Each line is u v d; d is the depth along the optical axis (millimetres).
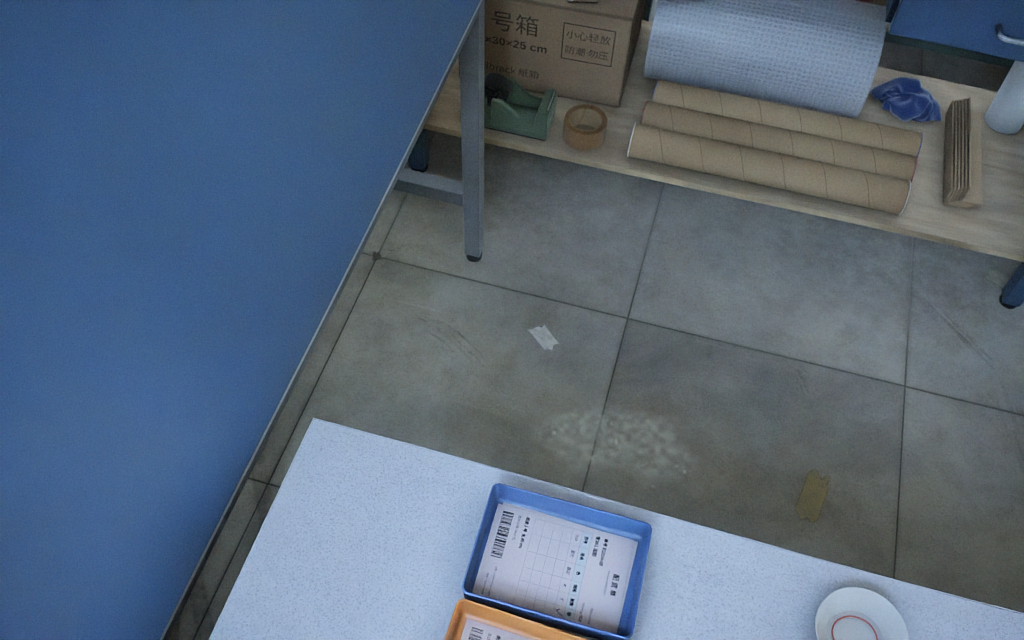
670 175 2123
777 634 938
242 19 802
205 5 740
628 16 2046
